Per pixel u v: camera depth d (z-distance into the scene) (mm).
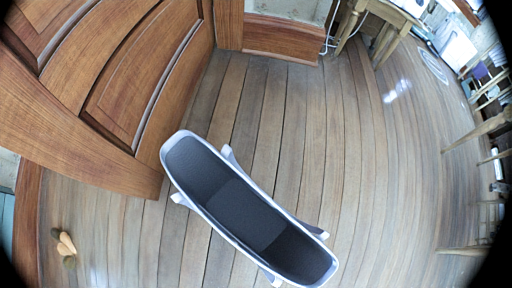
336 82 768
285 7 568
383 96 764
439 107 801
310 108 710
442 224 476
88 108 223
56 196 493
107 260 435
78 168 200
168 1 349
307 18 592
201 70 734
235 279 473
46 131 123
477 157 646
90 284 347
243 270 488
